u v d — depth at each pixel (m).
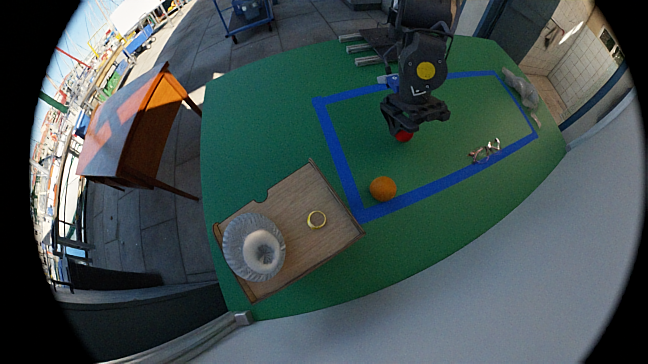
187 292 0.525
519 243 0.192
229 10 2.264
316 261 0.203
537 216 0.222
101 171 0.452
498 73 0.540
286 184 0.233
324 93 0.473
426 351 0.104
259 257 0.166
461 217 0.366
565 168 0.300
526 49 1.028
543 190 0.315
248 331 0.243
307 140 0.428
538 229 0.180
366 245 0.354
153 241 1.029
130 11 1.182
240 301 0.311
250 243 0.161
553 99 1.617
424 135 0.431
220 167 0.409
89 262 0.726
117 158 0.470
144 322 0.237
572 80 1.215
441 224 0.363
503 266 0.169
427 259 0.340
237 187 0.393
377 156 0.414
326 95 0.471
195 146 1.298
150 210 1.114
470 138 0.431
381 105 0.347
